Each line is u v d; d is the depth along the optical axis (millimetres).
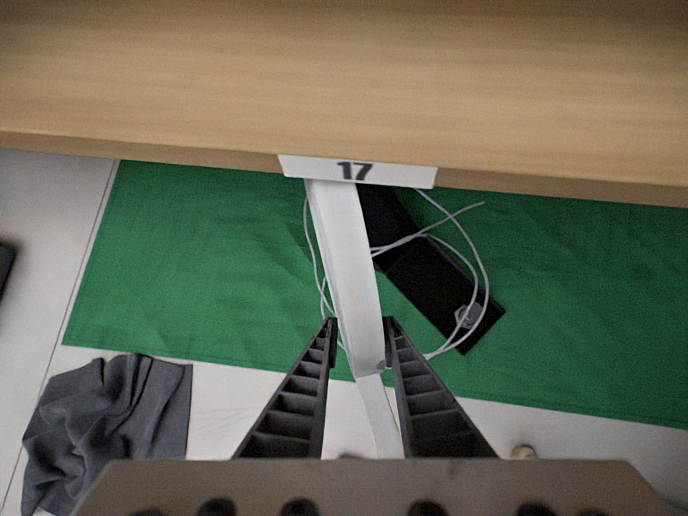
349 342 161
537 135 115
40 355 571
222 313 570
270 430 125
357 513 66
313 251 585
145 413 536
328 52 128
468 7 130
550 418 506
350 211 143
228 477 74
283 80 126
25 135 129
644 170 110
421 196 602
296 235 597
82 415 511
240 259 592
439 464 75
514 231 578
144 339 566
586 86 119
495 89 121
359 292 150
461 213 591
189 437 527
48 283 601
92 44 135
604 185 113
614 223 572
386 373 533
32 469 478
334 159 118
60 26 138
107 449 501
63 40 137
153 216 621
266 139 121
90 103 128
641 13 125
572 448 496
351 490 70
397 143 117
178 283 587
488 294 537
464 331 538
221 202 621
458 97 121
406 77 124
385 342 167
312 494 70
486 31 127
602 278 551
